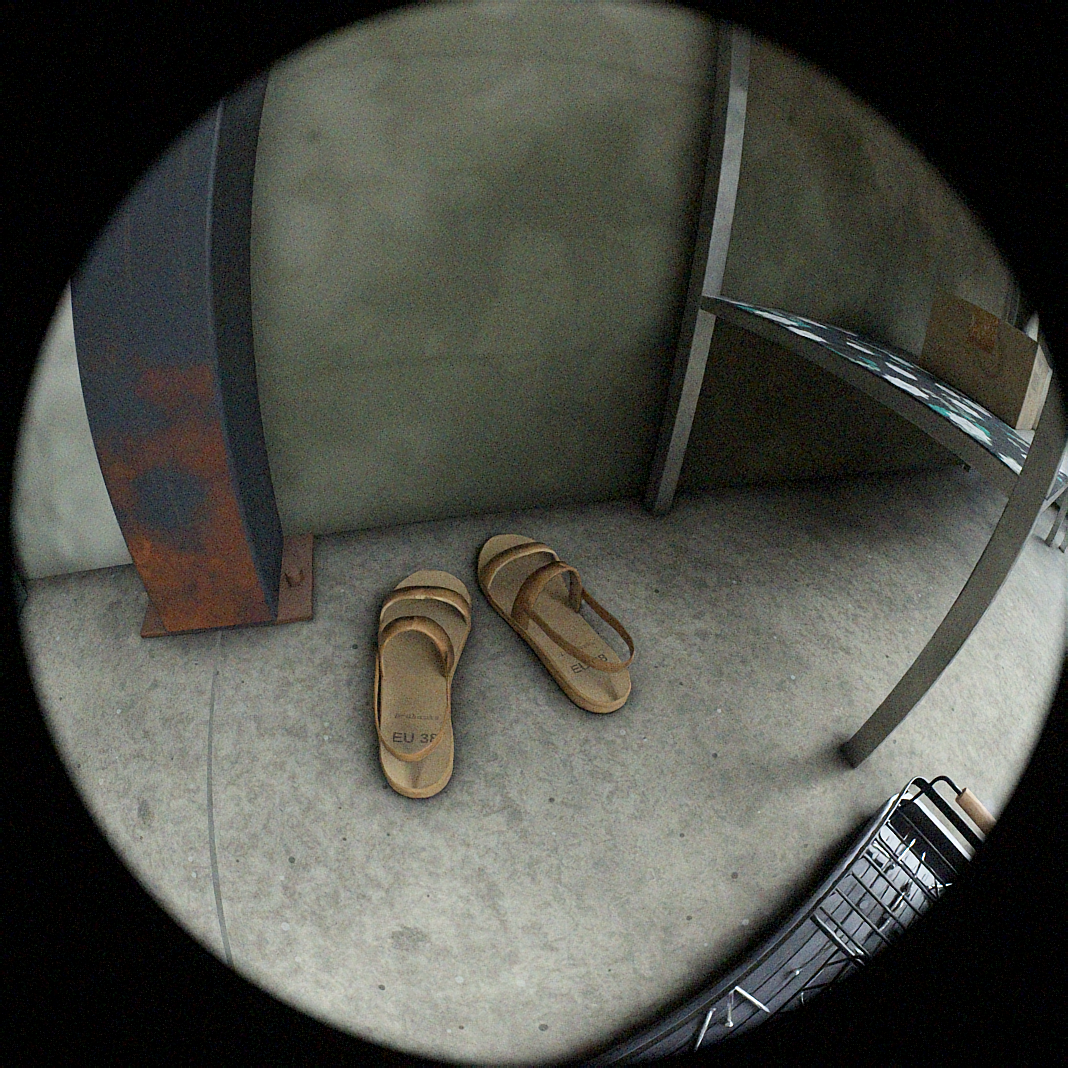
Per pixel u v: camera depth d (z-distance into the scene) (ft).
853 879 0.867
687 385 1.935
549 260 1.598
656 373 2.045
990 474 0.762
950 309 1.491
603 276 1.701
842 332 1.846
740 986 0.660
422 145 1.185
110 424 0.886
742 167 1.538
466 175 1.306
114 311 0.733
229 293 1.006
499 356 1.763
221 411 1.042
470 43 0.963
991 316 1.275
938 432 0.902
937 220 1.968
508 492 2.139
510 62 1.056
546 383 1.898
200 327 0.891
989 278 2.508
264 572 1.395
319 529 1.894
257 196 1.071
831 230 1.845
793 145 1.499
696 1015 0.505
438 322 1.602
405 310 1.532
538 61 1.076
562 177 1.409
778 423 2.498
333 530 1.923
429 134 1.166
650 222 1.613
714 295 1.719
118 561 1.533
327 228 1.250
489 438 1.953
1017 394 1.259
